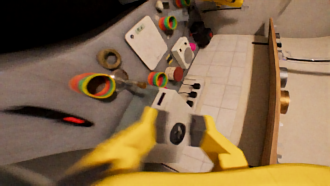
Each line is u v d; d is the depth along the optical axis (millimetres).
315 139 451
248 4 753
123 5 957
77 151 413
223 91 726
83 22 849
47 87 274
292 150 449
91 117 333
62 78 284
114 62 379
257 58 809
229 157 53
